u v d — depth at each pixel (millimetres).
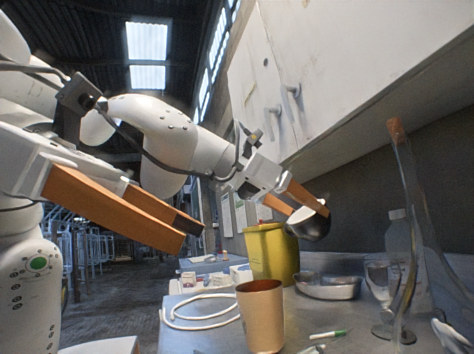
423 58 193
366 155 544
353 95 304
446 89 248
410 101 275
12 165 102
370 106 293
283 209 422
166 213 206
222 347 305
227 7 2000
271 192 1122
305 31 392
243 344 309
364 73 275
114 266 8508
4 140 104
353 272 577
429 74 214
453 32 174
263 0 550
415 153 401
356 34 274
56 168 106
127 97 247
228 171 335
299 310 423
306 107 428
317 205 331
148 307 2905
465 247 316
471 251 310
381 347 225
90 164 160
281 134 536
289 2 430
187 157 271
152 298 3439
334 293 433
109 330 1997
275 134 568
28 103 232
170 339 341
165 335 358
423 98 267
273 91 556
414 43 201
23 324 265
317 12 346
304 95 431
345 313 353
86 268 2802
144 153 244
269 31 540
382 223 499
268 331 262
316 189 771
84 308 2734
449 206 336
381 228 502
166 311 505
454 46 182
